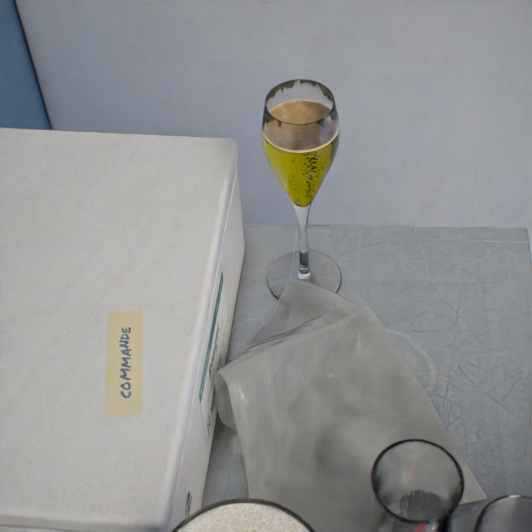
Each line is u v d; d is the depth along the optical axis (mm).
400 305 890
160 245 774
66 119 1416
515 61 1290
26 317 734
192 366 701
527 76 1307
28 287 753
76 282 753
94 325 726
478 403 820
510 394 824
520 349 852
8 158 847
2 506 636
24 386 694
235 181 852
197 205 800
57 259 770
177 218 791
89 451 658
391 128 1388
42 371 702
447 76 1314
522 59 1287
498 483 772
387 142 1409
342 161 1442
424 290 900
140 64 1332
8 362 708
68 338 719
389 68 1310
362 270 919
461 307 885
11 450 661
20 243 783
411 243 937
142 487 638
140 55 1321
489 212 1502
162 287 746
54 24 1293
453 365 845
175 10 1264
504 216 1507
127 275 755
